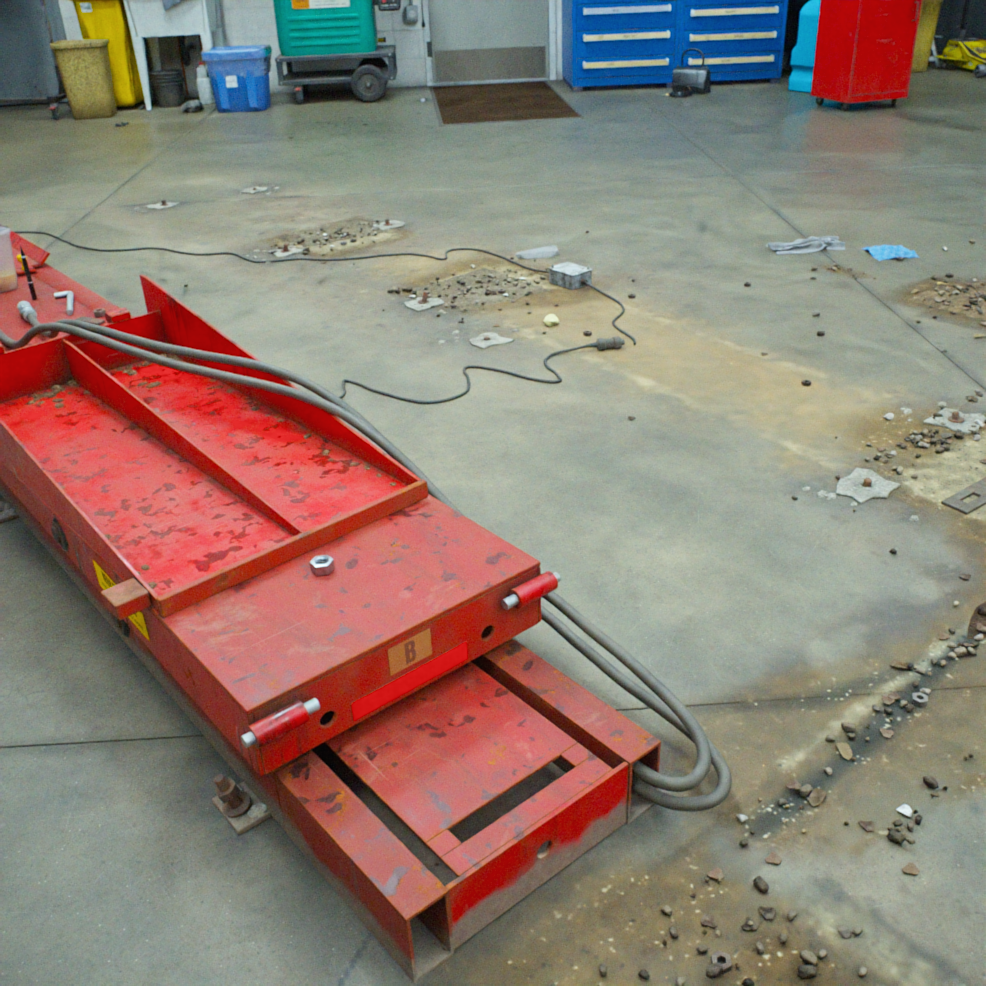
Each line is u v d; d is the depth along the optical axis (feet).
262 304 10.986
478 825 4.493
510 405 8.439
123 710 5.281
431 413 8.360
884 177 15.112
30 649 5.767
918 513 6.696
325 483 5.549
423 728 4.547
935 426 7.803
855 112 20.082
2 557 6.647
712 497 6.983
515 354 9.431
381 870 3.859
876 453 7.456
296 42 23.127
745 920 4.020
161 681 5.398
